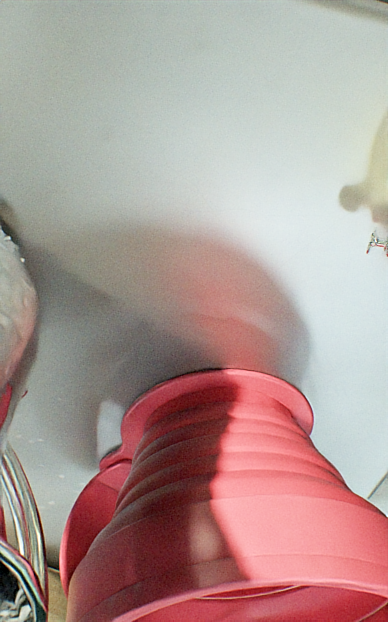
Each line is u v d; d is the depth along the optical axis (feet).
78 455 0.788
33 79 0.511
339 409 0.773
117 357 0.695
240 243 0.617
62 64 0.505
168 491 0.556
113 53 0.503
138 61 0.508
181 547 0.491
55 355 0.687
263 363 0.717
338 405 0.768
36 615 0.321
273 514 0.505
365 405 0.772
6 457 0.527
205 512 0.511
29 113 0.526
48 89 0.516
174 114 0.535
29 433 0.758
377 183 0.589
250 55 0.512
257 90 0.529
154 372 0.713
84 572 0.540
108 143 0.546
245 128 0.547
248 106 0.536
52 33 0.492
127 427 0.752
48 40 0.494
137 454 0.694
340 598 0.678
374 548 0.504
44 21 0.486
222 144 0.554
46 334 0.668
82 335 0.673
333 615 0.675
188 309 0.662
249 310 0.669
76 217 0.587
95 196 0.575
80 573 0.546
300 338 0.698
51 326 0.662
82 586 0.531
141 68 0.511
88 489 0.783
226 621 0.695
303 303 0.668
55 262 0.615
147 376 0.716
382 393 0.761
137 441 0.768
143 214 0.590
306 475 0.578
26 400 0.724
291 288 0.655
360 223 0.614
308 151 0.564
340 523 0.511
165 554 0.492
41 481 0.812
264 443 0.616
